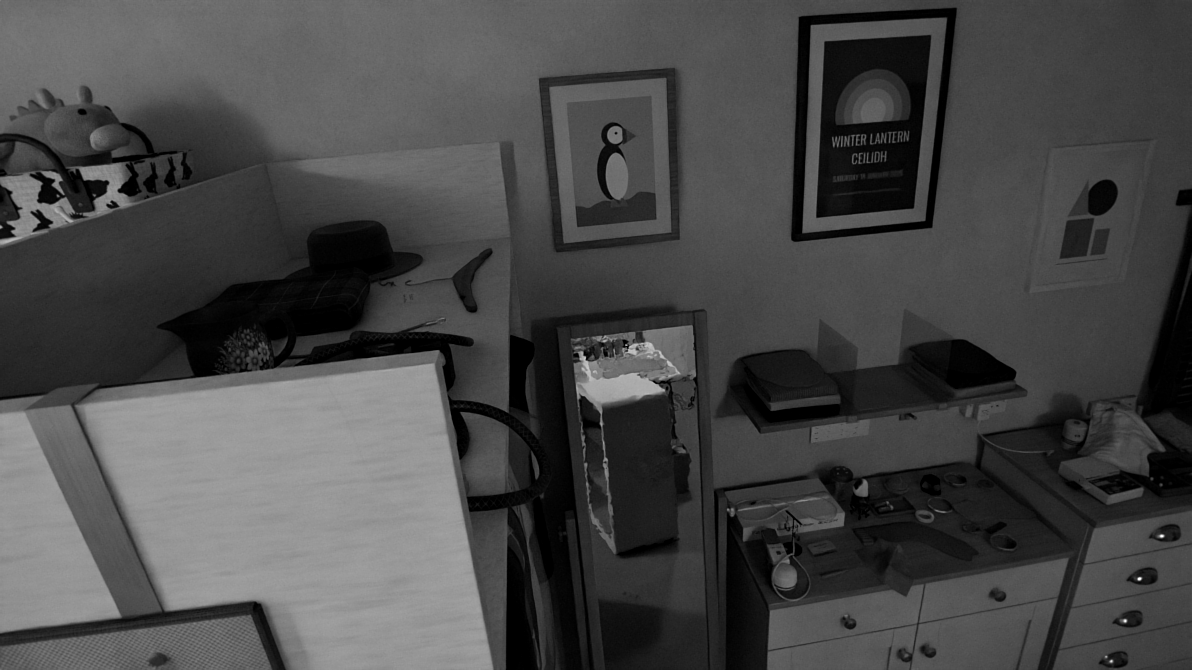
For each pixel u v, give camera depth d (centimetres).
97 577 31.9
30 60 138.2
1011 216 183.4
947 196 178.5
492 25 148.2
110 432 29.2
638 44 153.8
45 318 75.8
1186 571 179.9
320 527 32.5
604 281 174.8
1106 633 185.1
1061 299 196.1
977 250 186.0
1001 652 183.5
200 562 32.4
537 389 184.1
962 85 167.5
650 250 173.2
